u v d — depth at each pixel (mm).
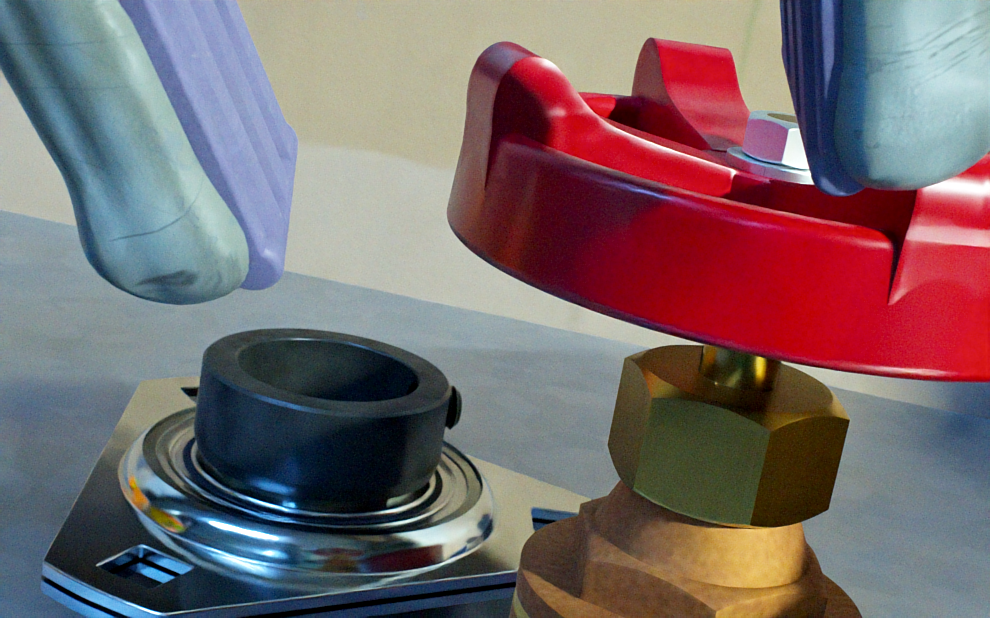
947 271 122
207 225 105
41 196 481
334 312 426
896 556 327
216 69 102
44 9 93
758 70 435
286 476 257
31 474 294
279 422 255
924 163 103
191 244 106
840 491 359
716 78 170
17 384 337
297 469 256
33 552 265
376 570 251
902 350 123
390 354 287
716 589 148
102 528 251
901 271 121
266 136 111
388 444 259
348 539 251
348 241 468
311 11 453
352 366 291
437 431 269
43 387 338
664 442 149
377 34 452
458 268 464
